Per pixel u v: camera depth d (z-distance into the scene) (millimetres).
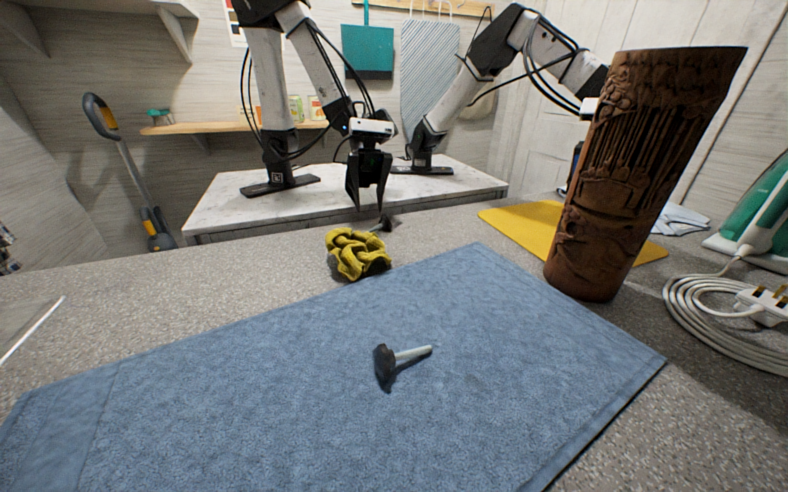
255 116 1175
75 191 1202
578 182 364
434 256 497
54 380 290
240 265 473
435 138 791
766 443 246
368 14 1257
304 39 557
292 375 293
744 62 792
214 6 1098
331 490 211
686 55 250
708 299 411
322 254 506
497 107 1759
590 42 1235
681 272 470
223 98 1241
